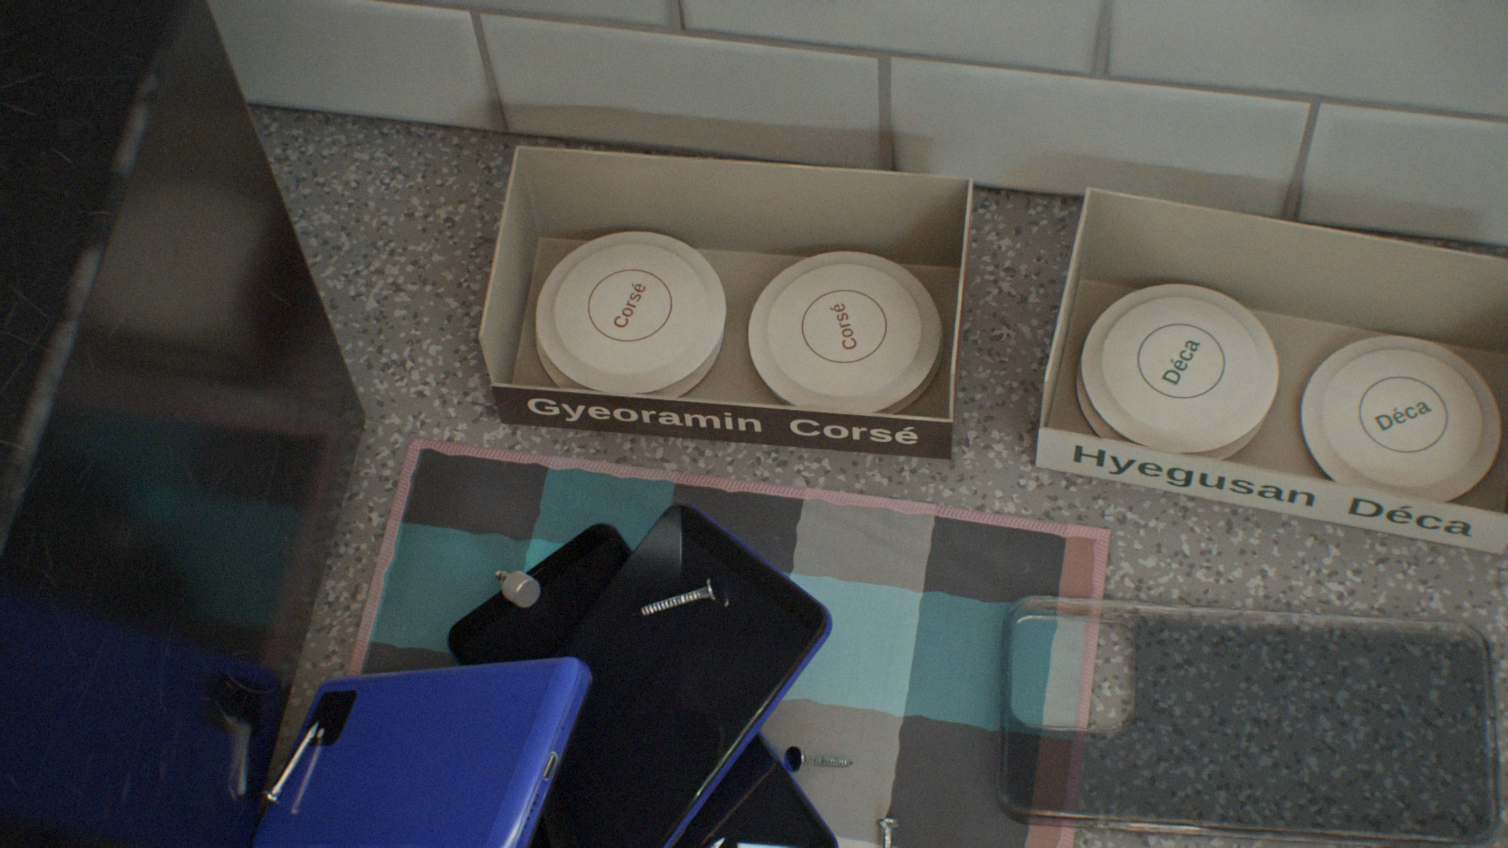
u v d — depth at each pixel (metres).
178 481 0.739
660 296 0.938
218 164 0.738
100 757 0.705
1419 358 0.921
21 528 0.632
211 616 0.782
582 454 0.931
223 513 0.781
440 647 0.897
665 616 0.844
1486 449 0.905
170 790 0.766
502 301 0.917
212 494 0.769
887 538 0.908
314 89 0.992
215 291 0.749
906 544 0.906
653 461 0.929
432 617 0.903
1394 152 0.910
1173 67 0.889
